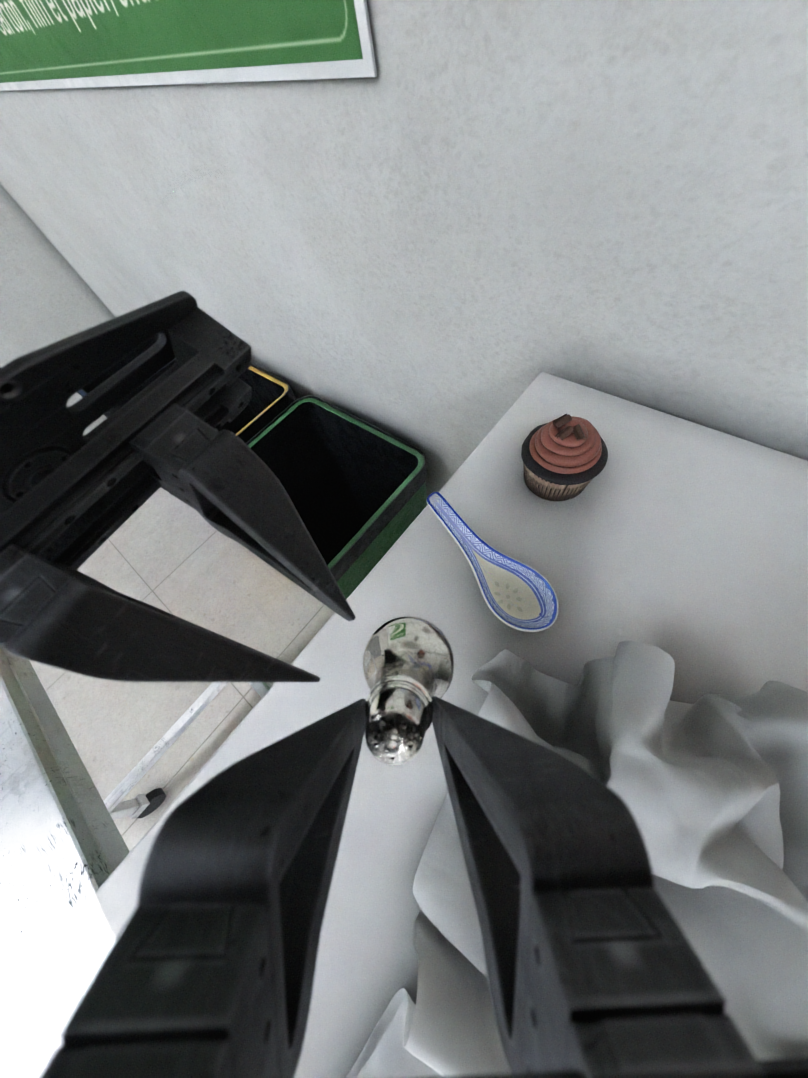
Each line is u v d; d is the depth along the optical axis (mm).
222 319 871
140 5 382
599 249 292
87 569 1453
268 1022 54
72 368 99
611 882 54
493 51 247
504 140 279
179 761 1052
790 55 182
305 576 125
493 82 258
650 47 206
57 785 299
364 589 294
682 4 190
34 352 90
